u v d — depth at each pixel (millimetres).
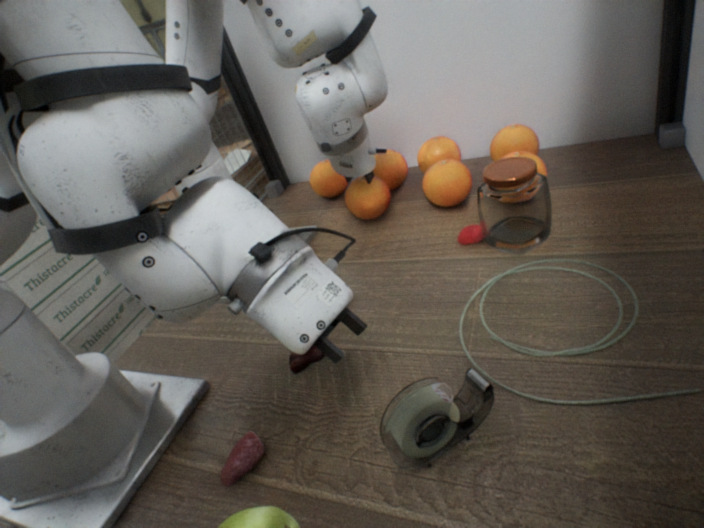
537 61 681
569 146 738
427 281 561
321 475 387
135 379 559
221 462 430
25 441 408
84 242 281
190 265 320
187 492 414
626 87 663
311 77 559
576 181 645
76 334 1397
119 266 296
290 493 382
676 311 413
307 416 444
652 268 465
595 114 700
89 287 1443
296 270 347
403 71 758
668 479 305
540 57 677
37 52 255
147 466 443
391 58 752
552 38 656
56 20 250
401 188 802
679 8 570
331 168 813
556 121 726
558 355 413
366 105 582
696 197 535
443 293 533
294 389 480
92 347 1437
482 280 531
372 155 648
